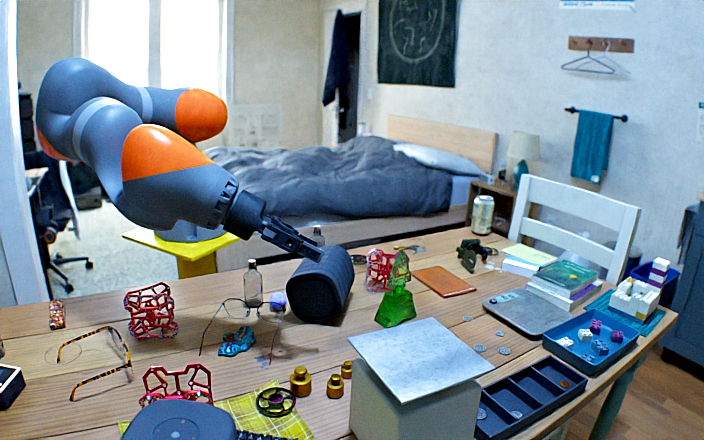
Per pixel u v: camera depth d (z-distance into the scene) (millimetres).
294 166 2754
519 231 1308
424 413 438
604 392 1616
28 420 493
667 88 1944
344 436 551
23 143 3538
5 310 762
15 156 1392
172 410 377
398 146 3444
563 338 746
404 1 3801
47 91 741
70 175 3979
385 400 452
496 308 865
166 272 2656
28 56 3728
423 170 2957
